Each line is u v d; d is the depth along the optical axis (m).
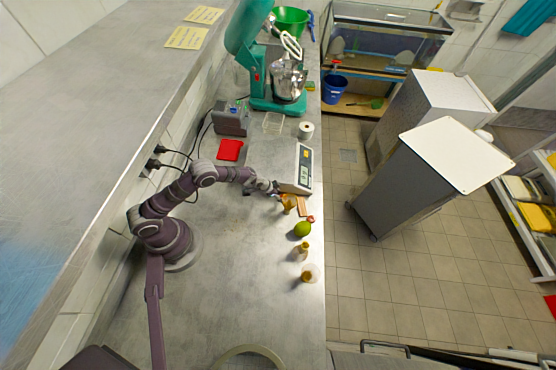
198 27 0.466
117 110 0.302
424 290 1.527
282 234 0.766
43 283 0.178
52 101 0.303
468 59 2.080
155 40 0.421
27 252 0.191
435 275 1.591
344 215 1.820
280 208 0.824
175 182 0.466
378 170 1.358
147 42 0.415
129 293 0.633
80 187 0.230
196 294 0.643
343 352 0.751
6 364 0.152
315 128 1.094
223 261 0.701
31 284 0.177
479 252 1.715
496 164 1.060
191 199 0.820
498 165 1.058
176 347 0.571
